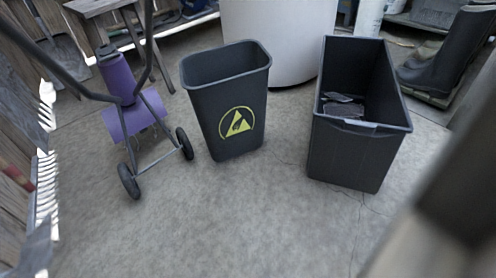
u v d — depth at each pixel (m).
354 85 1.190
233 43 0.924
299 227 0.765
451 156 0.142
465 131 0.131
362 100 1.211
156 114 0.931
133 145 1.120
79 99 1.444
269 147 1.033
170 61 1.752
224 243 0.749
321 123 0.716
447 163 0.146
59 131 1.250
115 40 1.591
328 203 0.817
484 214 0.140
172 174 0.971
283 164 0.958
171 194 0.901
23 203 0.808
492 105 0.117
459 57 0.976
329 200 0.825
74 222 0.850
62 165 1.064
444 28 1.457
